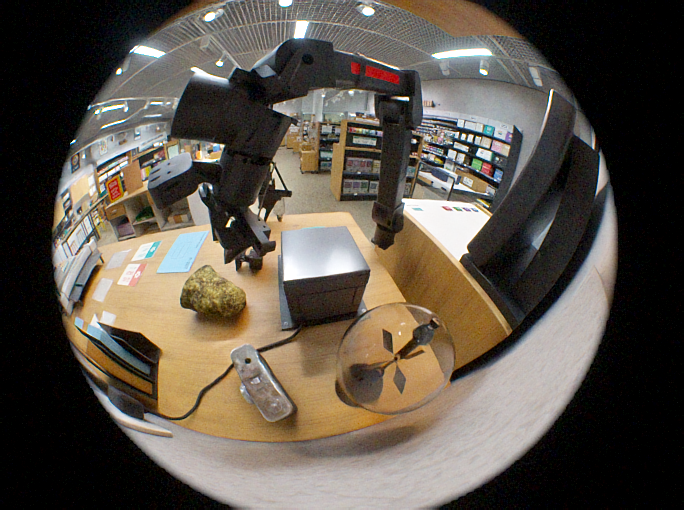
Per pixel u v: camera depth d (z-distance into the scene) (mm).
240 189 155
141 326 200
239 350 184
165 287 306
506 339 280
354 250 292
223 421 132
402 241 506
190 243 449
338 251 287
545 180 111
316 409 183
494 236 234
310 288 249
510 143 1629
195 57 1253
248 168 144
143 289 277
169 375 155
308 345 273
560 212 104
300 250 282
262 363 178
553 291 171
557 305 97
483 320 236
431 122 3866
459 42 851
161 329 221
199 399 145
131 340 149
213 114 85
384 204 412
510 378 59
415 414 136
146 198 1281
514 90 1083
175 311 266
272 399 140
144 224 1366
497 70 974
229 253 194
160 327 223
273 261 431
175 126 71
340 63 123
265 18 832
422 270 426
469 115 2575
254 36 1358
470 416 51
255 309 317
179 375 166
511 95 1243
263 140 132
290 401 161
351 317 321
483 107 2135
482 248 264
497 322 203
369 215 2619
